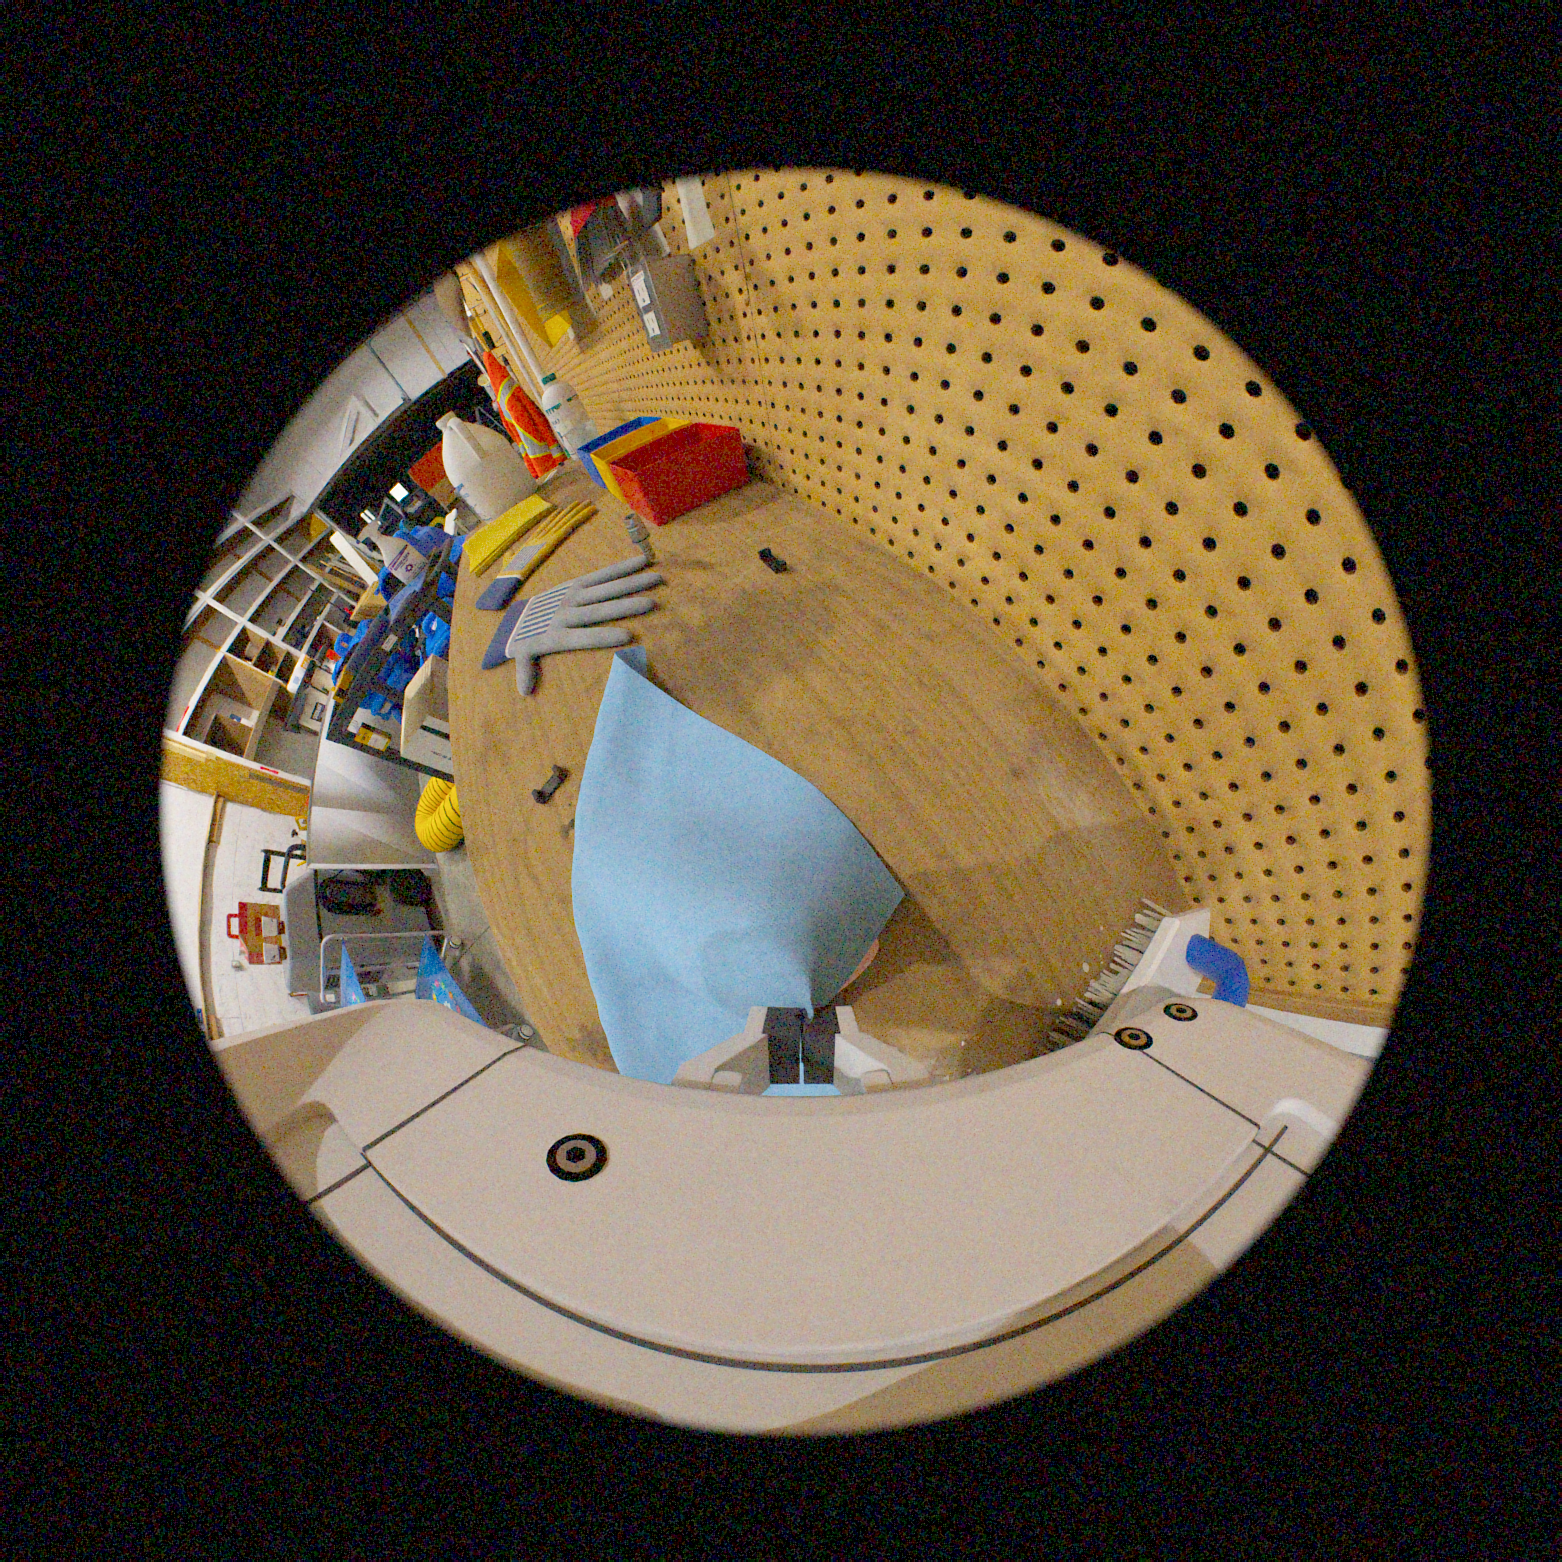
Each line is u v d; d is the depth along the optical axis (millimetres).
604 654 238
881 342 81
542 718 231
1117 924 155
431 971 833
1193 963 97
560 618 242
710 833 170
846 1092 63
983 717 197
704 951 114
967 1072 147
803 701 210
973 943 167
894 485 187
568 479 396
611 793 194
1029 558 150
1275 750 60
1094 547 108
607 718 206
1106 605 125
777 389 162
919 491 176
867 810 190
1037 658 202
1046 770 185
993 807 183
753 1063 64
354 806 793
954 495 161
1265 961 79
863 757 197
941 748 195
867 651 215
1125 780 183
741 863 143
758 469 286
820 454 209
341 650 563
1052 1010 149
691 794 196
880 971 169
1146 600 100
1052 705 195
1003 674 203
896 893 165
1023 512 129
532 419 677
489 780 224
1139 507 69
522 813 212
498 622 281
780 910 115
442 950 1063
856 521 258
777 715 209
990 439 104
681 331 109
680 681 222
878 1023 161
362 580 2295
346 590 2110
